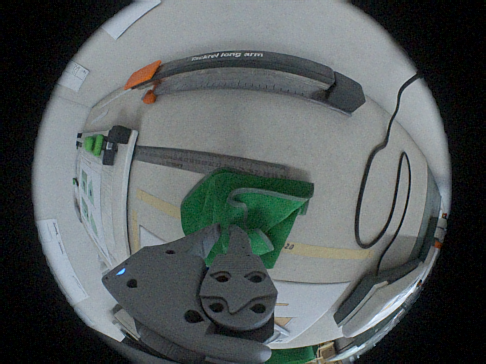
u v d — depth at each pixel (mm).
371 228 119
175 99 164
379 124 112
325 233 134
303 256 138
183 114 161
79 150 255
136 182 177
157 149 168
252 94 146
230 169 147
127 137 152
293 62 89
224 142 152
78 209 280
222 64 106
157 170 168
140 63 140
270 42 108
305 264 137
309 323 130
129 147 161
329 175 133
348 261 125
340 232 130
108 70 107
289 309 138
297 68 90
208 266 145
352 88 83
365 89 107
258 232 106
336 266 129
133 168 179
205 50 140
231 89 150
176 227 164
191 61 107
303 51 106
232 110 150
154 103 172
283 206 117
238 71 122
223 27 87
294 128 139
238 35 103
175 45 116
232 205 92
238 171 146
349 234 127
